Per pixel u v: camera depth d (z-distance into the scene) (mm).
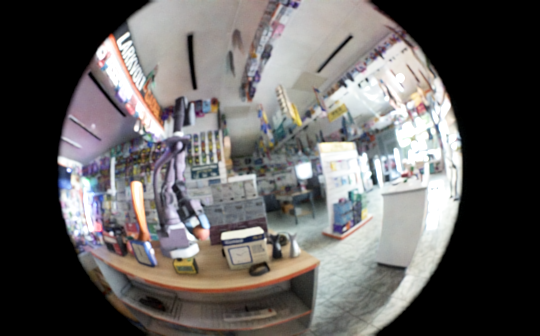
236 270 432
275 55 1461
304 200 7584
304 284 463
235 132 4173
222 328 243
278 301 513
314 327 338
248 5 472
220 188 811
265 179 7259
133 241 346
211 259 536
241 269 439
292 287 600
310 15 580
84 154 780
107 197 1627
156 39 509
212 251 639
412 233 432
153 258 372
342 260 1342
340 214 2058
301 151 5410
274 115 3210
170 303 343
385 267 639
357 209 2158
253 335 313
